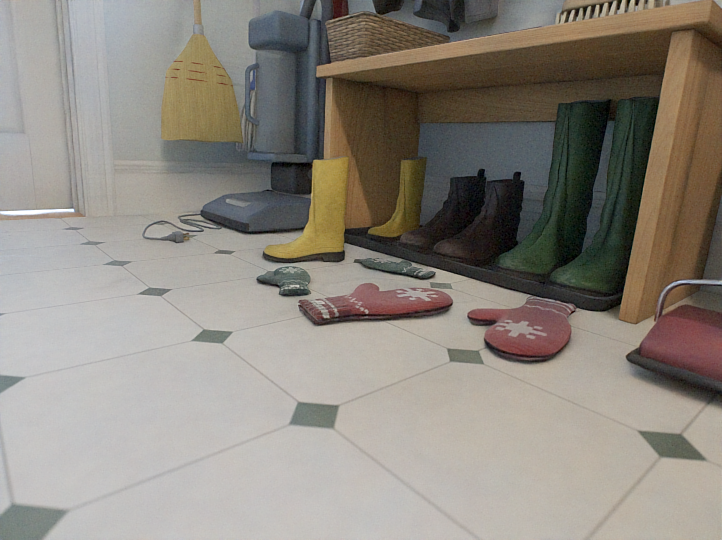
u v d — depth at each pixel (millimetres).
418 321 696
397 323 683
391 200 1457
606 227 894
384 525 310
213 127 1525
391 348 594
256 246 1163
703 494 354
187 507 316
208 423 413
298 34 1342
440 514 322
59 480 334
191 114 1474
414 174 1299
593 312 781
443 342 622
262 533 298
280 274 861
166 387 470
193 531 296
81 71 1382
